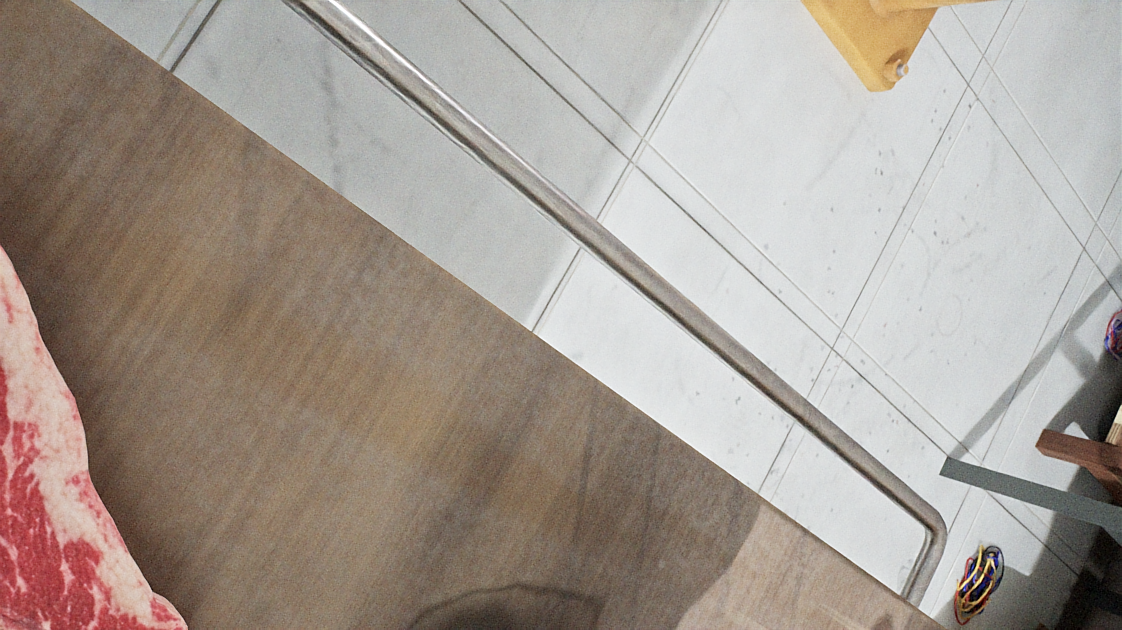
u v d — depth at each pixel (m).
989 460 1.910
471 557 0.247
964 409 1.837
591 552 0.269
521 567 0.256
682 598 0.291
